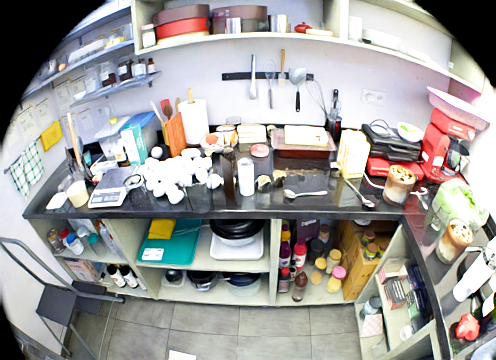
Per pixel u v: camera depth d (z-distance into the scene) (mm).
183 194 909
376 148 982
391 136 985
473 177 919
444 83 954
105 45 740
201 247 1278
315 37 689
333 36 745
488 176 788
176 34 709
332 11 673
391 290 1009
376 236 1291
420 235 775
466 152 917
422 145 1015
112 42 716
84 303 1258
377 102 1144
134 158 1046
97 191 929
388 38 653
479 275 470
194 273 1556
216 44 965
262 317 1508
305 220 1544
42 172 1040
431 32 728
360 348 1314
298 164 1078
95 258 1213
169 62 1019
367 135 1017
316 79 1098
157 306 1545
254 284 1424
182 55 997
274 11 821
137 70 912
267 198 918
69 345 1223
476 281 458
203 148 1137
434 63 794
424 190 964
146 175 987
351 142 898
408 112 1160
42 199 995
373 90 1100
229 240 1162
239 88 1154
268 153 1146
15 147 781
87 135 1292
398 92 1080
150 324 1445
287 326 1460
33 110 861
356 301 1401
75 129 1240
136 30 628
